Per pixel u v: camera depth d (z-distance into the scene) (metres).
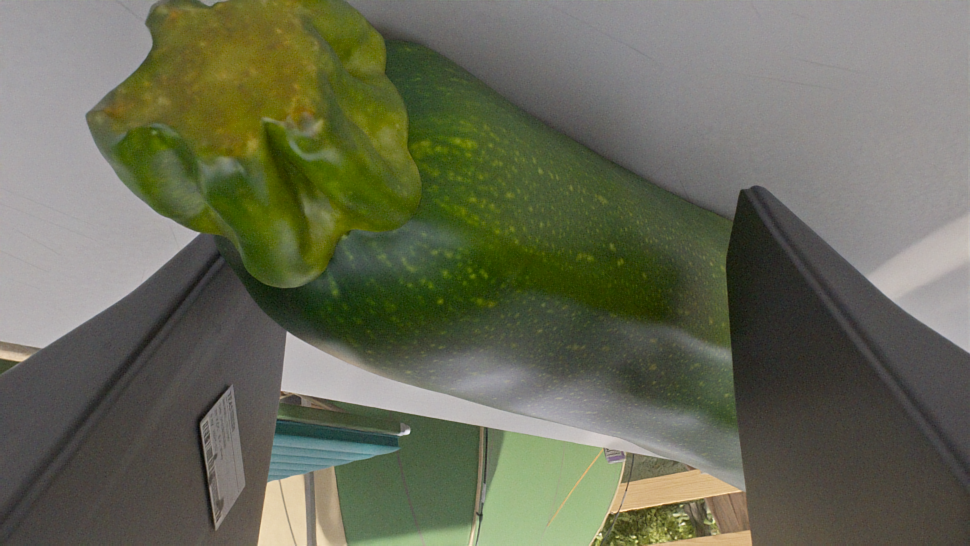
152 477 0.063
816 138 0.114
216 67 0.050
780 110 0.105
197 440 0.071
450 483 2.633
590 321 0.080
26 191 0.099
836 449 0.066
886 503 0.058
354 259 0.062
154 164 0.052
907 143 0.120
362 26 0.060
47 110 0.084
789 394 0.076
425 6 0.077
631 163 0.114
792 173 0.125
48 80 0.080
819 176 0.127
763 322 0.082
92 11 0.072
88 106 0.085
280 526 3.023
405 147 0.060
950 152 0.125
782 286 0.077
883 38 0.093
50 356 0.061
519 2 0.078
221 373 0.076
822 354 0.069
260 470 0.088
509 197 0.067
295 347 0.176
